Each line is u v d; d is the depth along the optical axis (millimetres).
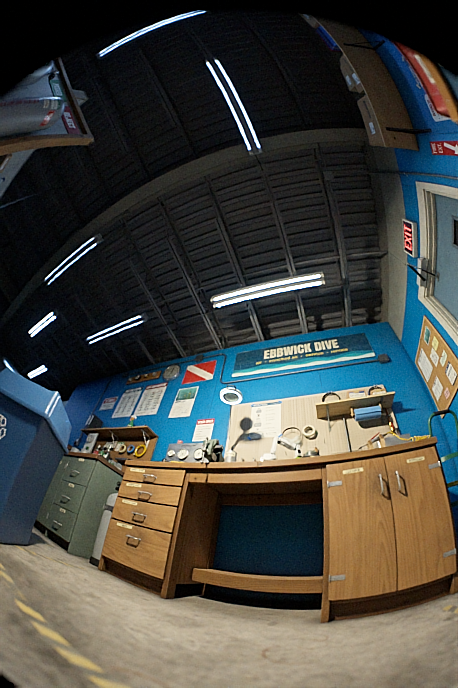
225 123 1356
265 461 1291
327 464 1182
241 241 2475
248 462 1321
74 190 1808
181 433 2466
